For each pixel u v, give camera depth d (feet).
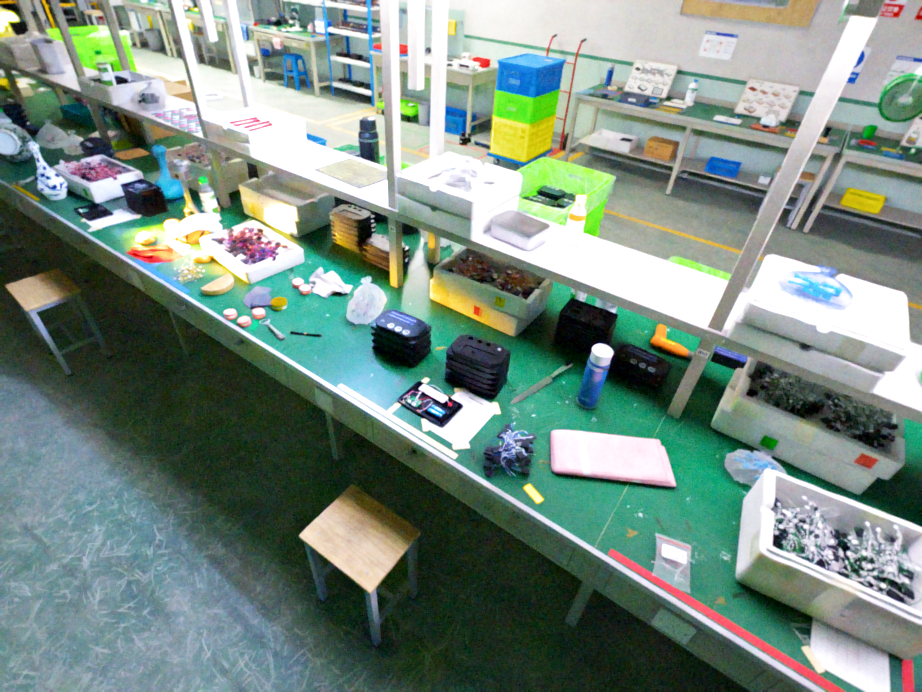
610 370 5.836
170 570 6.217
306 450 7.751
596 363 4.943
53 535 6.489
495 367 5.165
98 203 8.485
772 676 3.565
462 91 21.541
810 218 14.561
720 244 13.994
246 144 7.303
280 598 6.026
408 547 5.082
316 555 5.370
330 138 19.356
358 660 5.556
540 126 17.015
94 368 8.909
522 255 5.483
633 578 3.922
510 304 6.017
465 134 20.627
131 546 6.429
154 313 10.235
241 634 5.699
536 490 4.509
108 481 7.148
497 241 5.708
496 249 5.558
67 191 8.828
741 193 17.083
